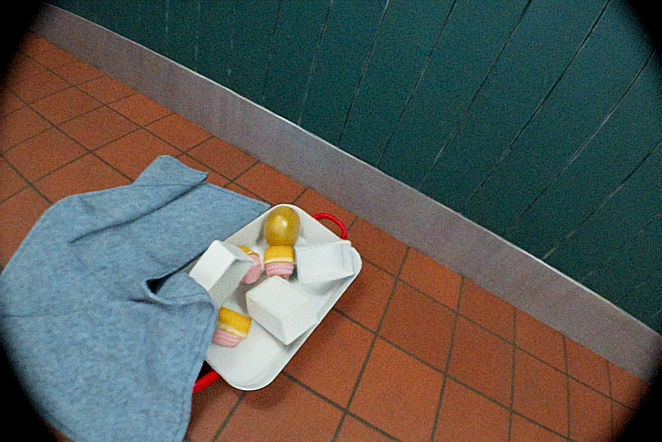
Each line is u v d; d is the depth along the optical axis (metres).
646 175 0.482
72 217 0.532
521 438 0.522
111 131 0.750
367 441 0.458
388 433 0.475
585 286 0.646
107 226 0.546
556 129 0.515
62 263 0.490
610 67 0.429
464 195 0.657
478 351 0.633
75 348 0.411
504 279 0.724
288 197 0.780
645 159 0.471
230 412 0.433
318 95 0.671
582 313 0.681
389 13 0.528
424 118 0.605
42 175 0.596
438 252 0.763
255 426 0.430
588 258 0.610
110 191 0.613
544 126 0.522
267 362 0.497
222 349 0.490
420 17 0.512
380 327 0.606
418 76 0.568
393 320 0.626
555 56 0.458
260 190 0.767
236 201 0.713
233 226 0.662
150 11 0.724
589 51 0.432
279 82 0.693
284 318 0.462
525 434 0.529
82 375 0.393
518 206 0.620
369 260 0.717
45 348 0.391
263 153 0.823
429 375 0.565
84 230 0.518
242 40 0.671
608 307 0.643
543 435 0.535
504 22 0.464
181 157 0.763
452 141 0.607
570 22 0.424
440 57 0.534
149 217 0.612
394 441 0.468
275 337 0.530
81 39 0.879
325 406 0.478
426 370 0.571
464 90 0.548
